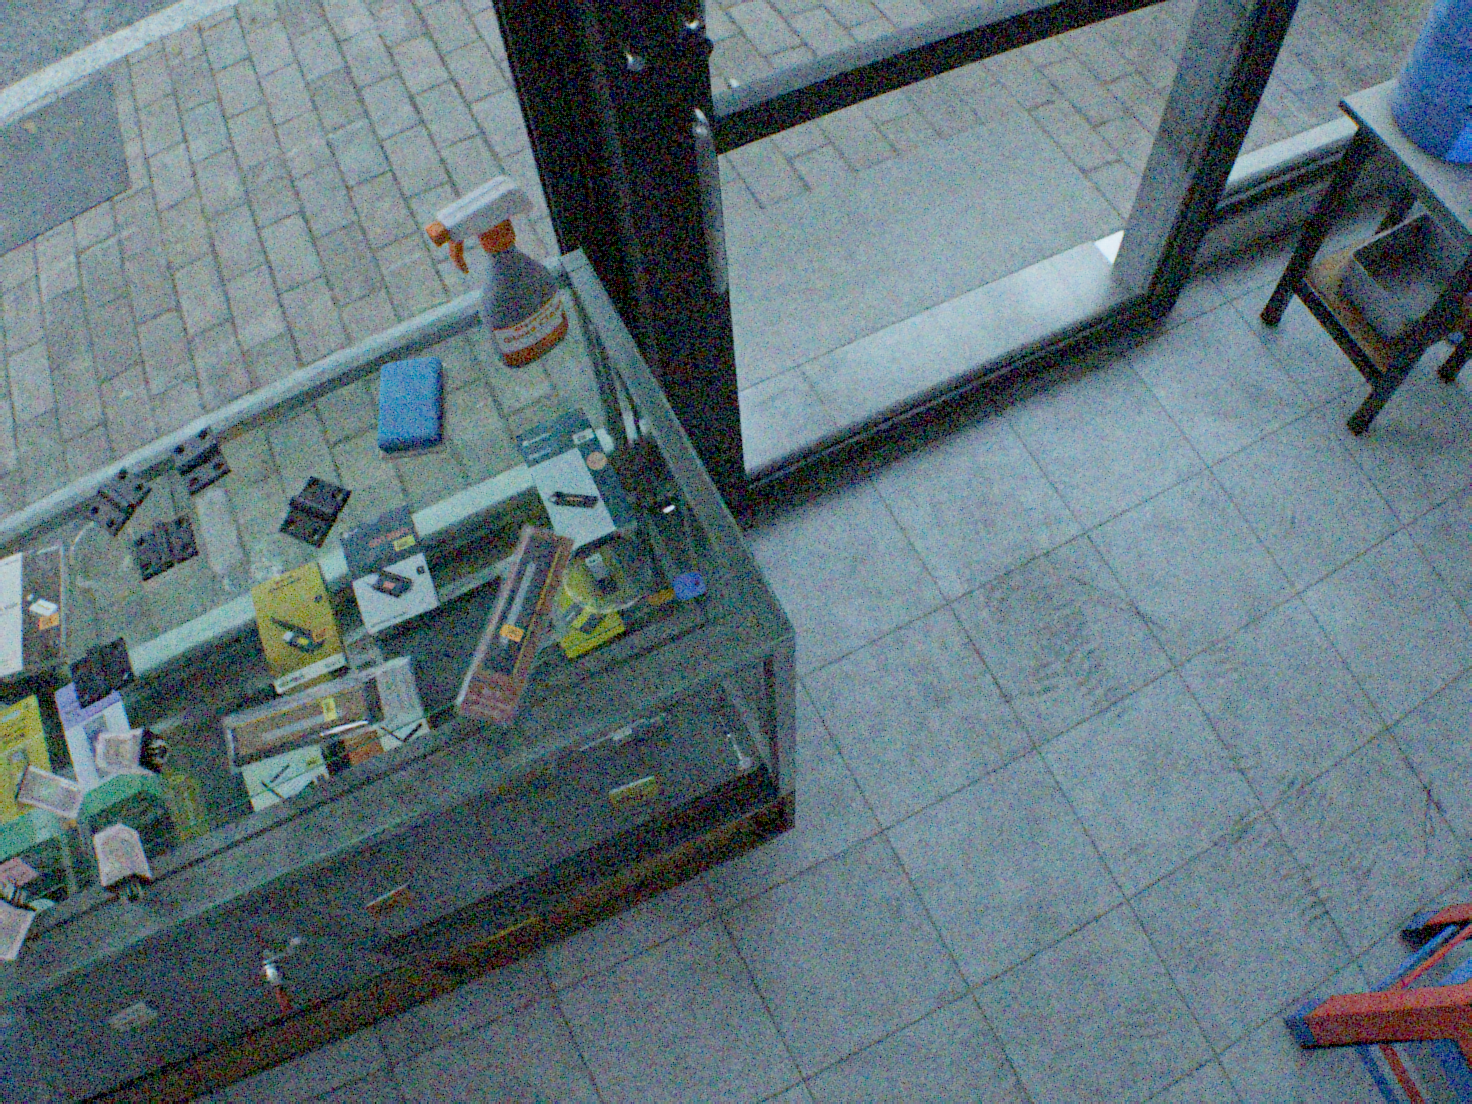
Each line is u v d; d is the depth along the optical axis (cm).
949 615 201.2
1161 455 212.6
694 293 149.7
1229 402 216.9
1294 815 181.0
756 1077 169.3
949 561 205.7
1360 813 180.0
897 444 216.8
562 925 173.7
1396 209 208.6
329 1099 170.0
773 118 128.2
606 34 105.6
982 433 216.8
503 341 109.6
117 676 101.4
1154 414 216.6
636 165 123.0
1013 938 176.2
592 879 150.8
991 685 195.1
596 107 121.2
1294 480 208.6
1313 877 176.1
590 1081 170.2
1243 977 170.1
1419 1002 131.0
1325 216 192.9
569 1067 171.3
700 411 175.1
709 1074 169.9
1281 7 151.0
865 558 206.9
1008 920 177.5
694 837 152.8
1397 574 198.7
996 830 184.1
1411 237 204.8
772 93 125.7
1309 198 227.5
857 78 128.4
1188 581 201.1
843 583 205.0
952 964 175.1
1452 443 210.1
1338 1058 162.6
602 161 131.7
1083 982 172.2
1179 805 183.5
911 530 208.8
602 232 143.1
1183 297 228.6
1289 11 152.7
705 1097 168.3
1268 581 200.0
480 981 178.0
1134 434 214.9
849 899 180.8
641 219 130.9
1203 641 195.9
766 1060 170.4
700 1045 172.0
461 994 177.1
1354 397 216.0
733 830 171.6
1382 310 194.3
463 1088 170.4
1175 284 215.2
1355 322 200.4
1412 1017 131.2
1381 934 170.6
